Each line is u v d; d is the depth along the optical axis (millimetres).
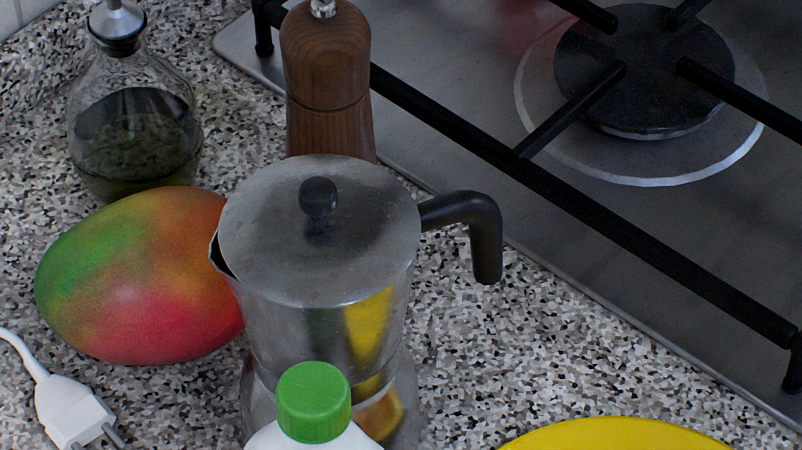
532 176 1077
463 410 1032
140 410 1034
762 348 1050
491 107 1172
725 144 1145
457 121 1103
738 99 1114
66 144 1163
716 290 1021
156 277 995
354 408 952
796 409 1023
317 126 1020
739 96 1113
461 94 1179
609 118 1130
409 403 978
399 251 886
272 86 1187
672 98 1138
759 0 1232
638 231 1048
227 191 1137
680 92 1141
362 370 926
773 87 1180
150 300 995
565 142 1147
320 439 792
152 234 1002
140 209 1017
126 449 1018
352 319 883
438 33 1214
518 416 1029
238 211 902
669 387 1041
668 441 998
